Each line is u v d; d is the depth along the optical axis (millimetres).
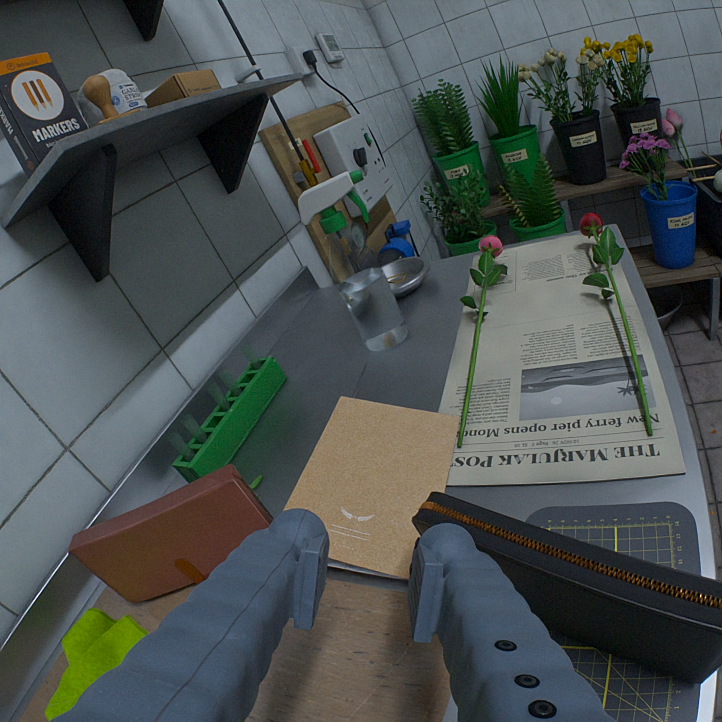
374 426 420
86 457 467
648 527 236
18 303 415
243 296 743
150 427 553
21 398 408
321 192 495
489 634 103
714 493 866
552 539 179
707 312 1370
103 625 345
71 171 375
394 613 280
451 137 1625
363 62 1378
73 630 322
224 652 84
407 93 1725
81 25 475
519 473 330
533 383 406
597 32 1232
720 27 937
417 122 1798
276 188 858
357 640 272
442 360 515
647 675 161
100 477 478
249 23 832
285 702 248
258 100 597
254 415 581
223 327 694
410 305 670
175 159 636
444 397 453
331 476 376
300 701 245
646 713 143
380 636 268
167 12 623
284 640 294
